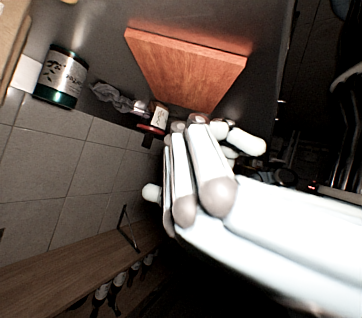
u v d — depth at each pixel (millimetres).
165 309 1765
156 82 264
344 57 393
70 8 164
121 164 733
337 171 356
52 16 188
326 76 1061
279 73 164
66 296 433
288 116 1868
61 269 503
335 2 486
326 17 712
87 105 527
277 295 56
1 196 419
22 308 379
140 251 689
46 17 194
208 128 77
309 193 2134
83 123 547
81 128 546
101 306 687
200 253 65
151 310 1411
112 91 418
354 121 343
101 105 566
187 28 141
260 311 2320
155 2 125
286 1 96
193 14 125
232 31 129
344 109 372
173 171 83
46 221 526
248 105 262
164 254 1142
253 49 141
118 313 678
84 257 574
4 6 138
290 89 1332
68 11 169
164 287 1553
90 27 186
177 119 542
